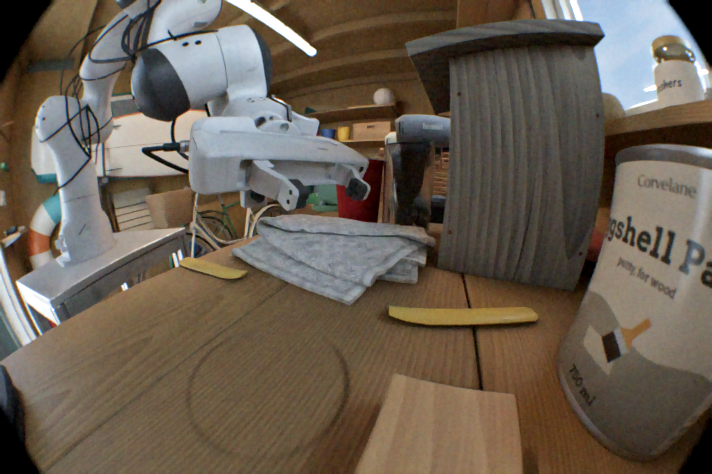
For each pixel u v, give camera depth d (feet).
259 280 0.572
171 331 0.326
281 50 4.054
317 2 2.585
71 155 0.529
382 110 6.005
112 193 3.176
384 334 0.383
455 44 0.385
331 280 0.557
